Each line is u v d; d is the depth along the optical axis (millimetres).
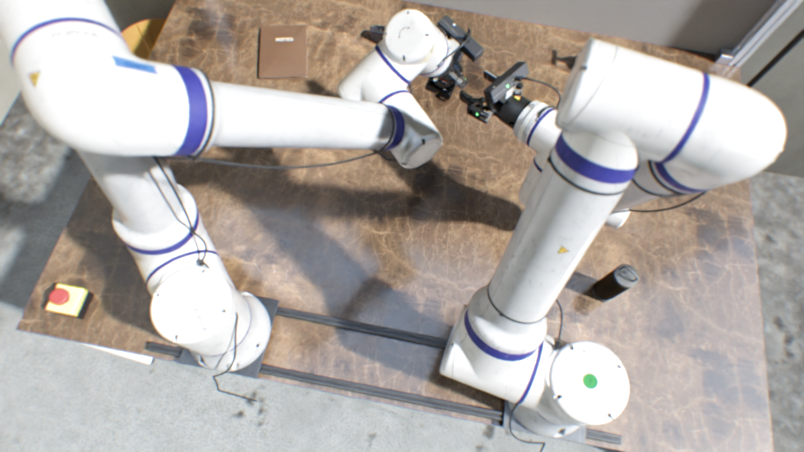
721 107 592
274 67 1609
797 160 2270
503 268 877
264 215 1425
